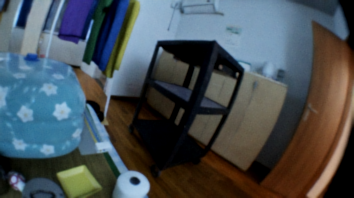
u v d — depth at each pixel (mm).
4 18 465
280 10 793
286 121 759
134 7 814
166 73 2068
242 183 691
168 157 690
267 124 781
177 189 680
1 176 65
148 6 1963
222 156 1152
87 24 3331
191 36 2202
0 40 513
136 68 2265
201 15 2029
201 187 705
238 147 988
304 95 570
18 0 569
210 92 1416
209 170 930
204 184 739
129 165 850
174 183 742
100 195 193
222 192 624
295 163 336
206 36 1938
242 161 893
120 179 176
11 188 76
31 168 163
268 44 1062
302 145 341
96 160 302
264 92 870
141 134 1060
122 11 737
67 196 153
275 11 874
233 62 693
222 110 796
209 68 588
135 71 2274
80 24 799
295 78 714
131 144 1135
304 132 365
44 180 117
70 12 721
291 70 770
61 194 112
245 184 667
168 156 691
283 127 778
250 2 1212
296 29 625
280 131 803
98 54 926
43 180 116
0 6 331
